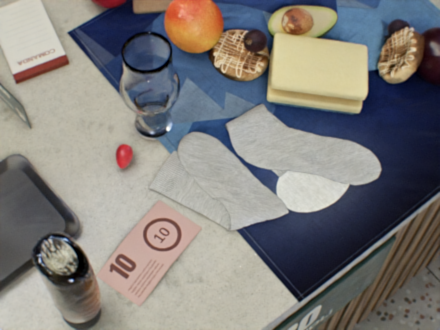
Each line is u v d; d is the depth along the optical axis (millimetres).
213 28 1057
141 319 914
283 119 1056
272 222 980
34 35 1110
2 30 1115
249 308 924
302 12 1086
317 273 947
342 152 1026
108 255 954
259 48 1068
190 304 925
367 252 991
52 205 982
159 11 1143
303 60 1029
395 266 1506
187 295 930
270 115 1050
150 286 931
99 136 1038
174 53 1108
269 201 987
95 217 979
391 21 1120
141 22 1135
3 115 1052
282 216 984
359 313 1646
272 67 1023
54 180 1004
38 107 1059
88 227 972
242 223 966
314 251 961
